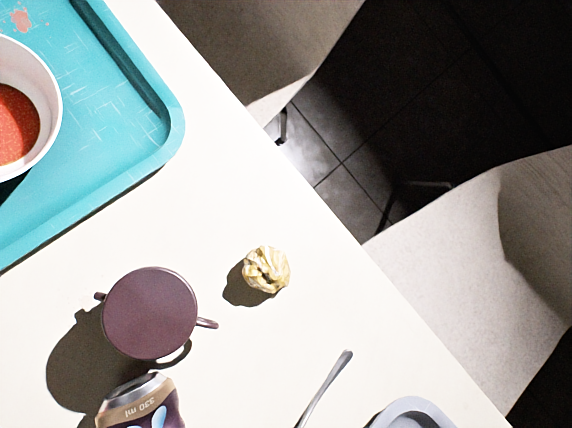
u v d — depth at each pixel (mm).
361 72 1426
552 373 1483
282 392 477
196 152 485
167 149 455
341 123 1378
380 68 1450
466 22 1586
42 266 426
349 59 1419
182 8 847
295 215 509
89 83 458
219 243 479
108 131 457
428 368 532
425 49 1515
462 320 912
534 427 1432
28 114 425
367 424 500
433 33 1536
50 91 401
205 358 458
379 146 1407
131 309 374
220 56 855
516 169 943
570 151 835
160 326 379
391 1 1501
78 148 447
